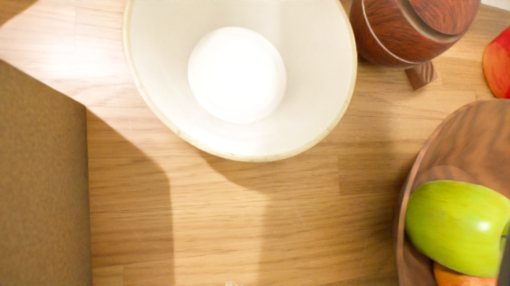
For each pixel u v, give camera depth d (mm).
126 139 183
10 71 104
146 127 188
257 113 205
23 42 171
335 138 233
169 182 189
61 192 137
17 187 103
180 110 153
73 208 149
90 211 172
